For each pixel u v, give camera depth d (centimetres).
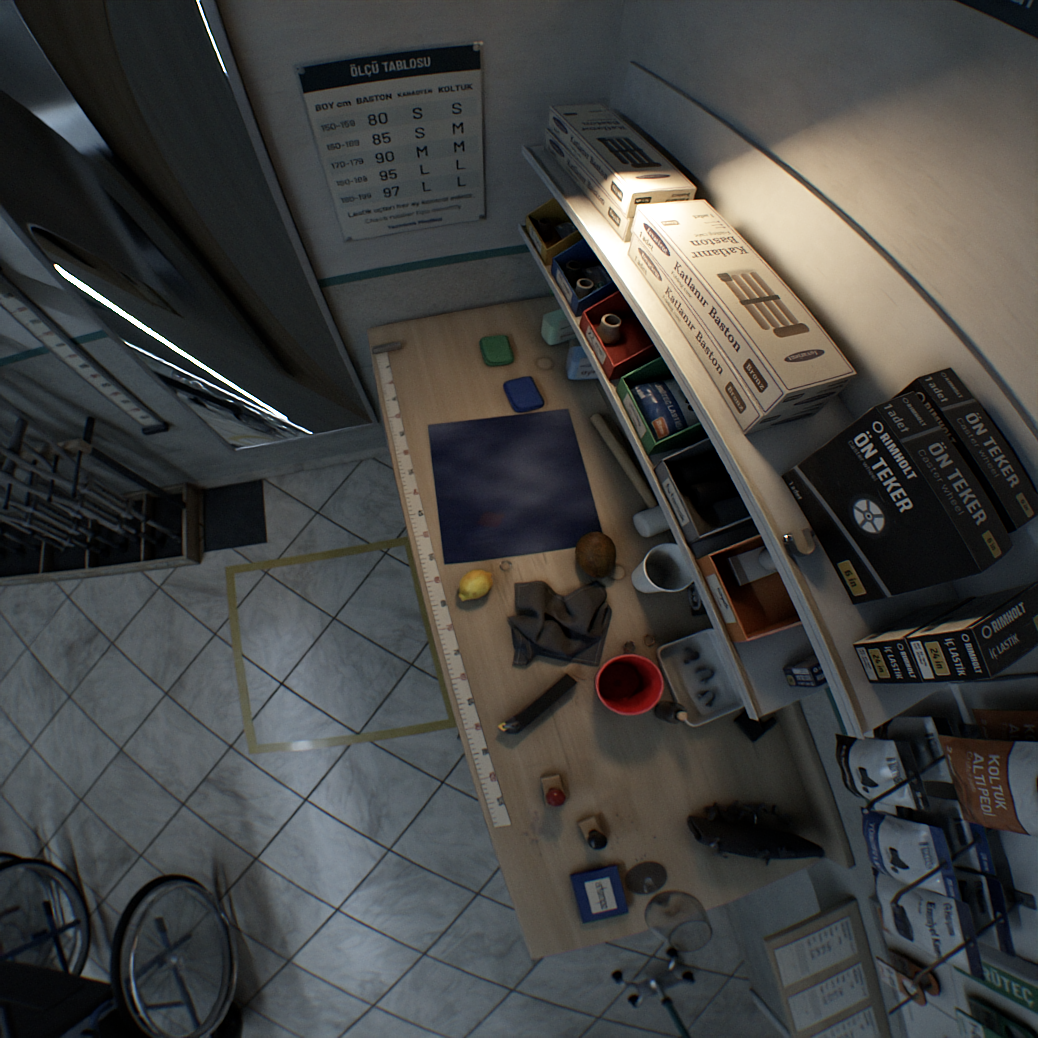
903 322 38.9
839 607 36.5
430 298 122.5
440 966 84.8
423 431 105.9
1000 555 23.9
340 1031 65.4
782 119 46.7
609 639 79.7
